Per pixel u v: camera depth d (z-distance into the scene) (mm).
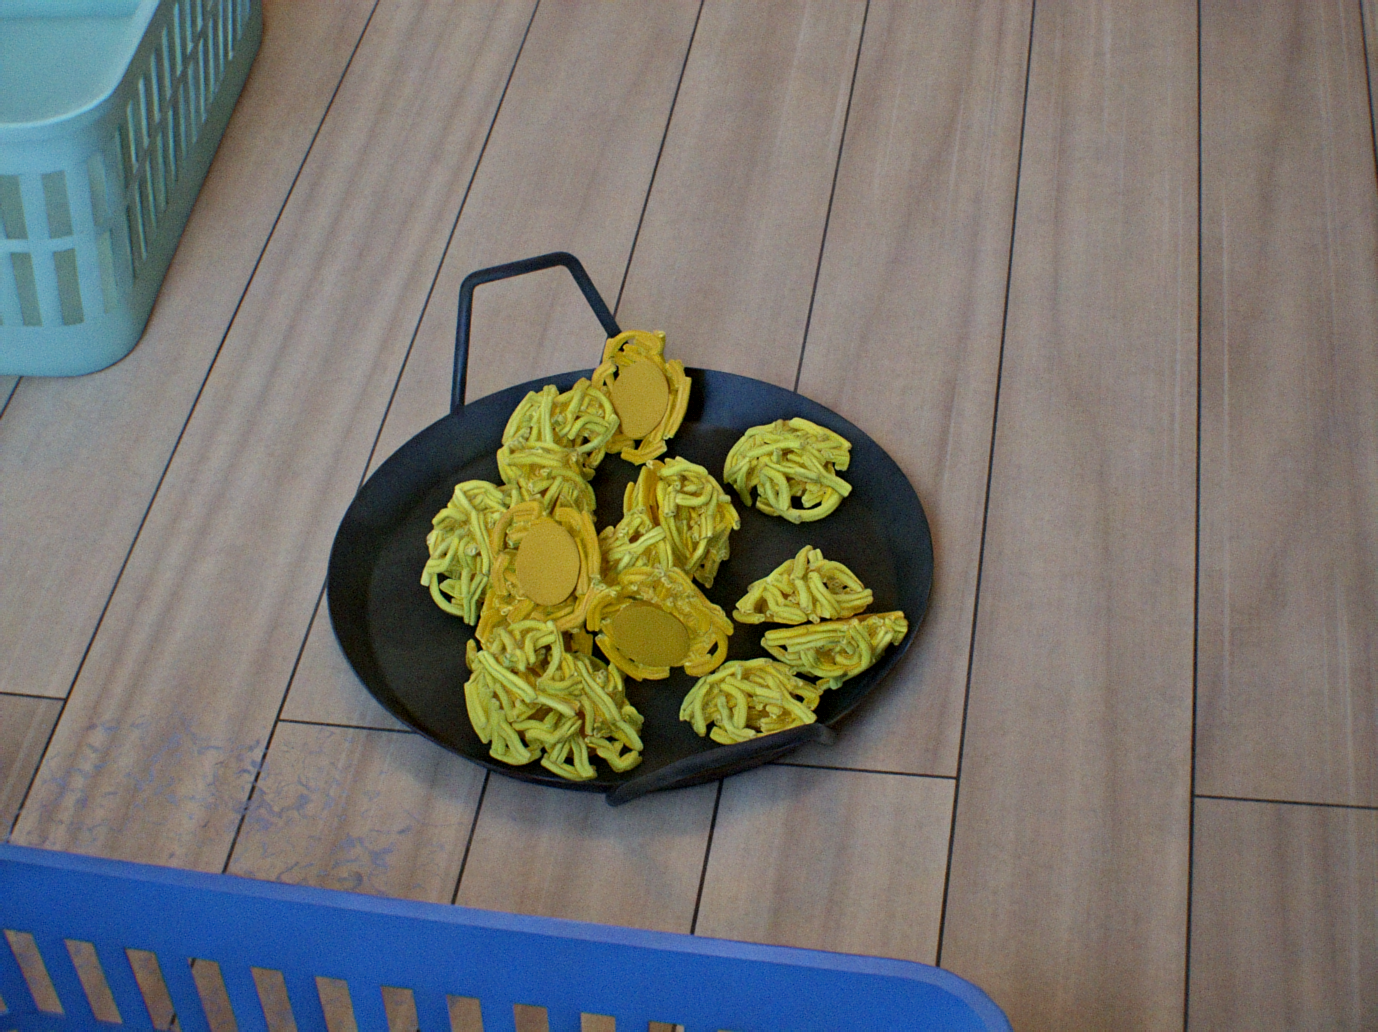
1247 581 1758
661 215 2087
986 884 1572
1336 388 1904
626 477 1854
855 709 1684
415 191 2124
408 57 2275
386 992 1526
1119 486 1833
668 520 1719
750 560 1787
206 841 1617
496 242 2068
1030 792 1626
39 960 1548
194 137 2097
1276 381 1912
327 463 1878
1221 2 2304
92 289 1904
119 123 1853
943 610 1748
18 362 1950
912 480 1844
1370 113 2169
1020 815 1612
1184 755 1644
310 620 1760
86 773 1661
